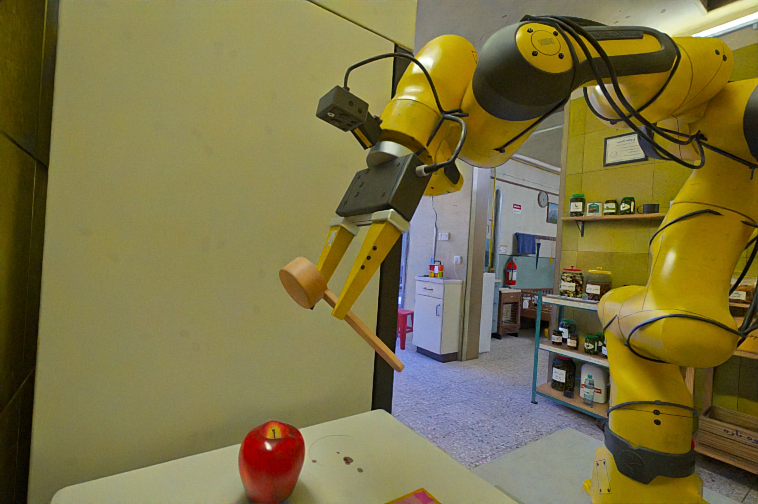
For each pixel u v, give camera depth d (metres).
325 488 0.438
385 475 0.471
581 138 2.999
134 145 0.487
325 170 0.652
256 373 0.593
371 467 0.487
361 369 0.712
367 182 0.420
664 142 0.585
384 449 0.533
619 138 2.745
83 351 0.463
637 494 0.556
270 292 0.601
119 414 0.488
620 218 2.624
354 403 0.706
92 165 0.462
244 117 0.567
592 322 2.852
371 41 0.698
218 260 0.553
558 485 0.669
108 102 0.469
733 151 0.515
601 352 2.659
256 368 0.592
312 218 0.640
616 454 0.585
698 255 0.537
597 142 2.893
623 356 0.616
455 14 2.428
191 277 0.532
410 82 0.429
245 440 0.404
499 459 0.743
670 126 0.563
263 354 0.598
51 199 0.440
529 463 0.736
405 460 0.508
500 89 0.351
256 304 0.589
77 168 0.453
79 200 0.456
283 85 0.601
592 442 0.839
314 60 0.632
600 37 0.372
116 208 0.478
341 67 0.663
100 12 0.461
